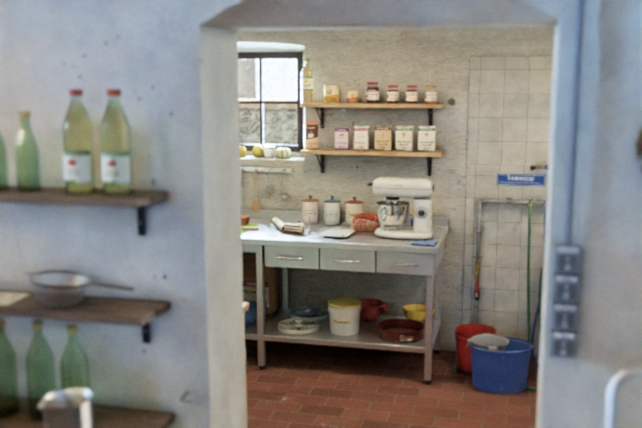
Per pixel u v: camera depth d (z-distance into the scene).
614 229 2.087
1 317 2.586
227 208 2.567
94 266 2.470
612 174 2.066
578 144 2.081
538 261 5.106
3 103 2.453
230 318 2.635
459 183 5.149
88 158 2.275
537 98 4.939
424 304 5.343
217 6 2.254
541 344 2.413
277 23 2.383
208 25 2.341
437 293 5.215
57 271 2.453
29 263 2.527
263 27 2.414
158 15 2.284
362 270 4.719
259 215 5.488
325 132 5.304
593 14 2.015
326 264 4.766
